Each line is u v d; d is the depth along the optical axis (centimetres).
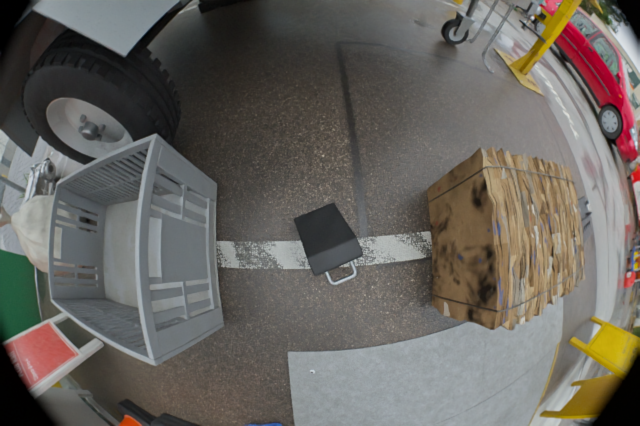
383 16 86.6
